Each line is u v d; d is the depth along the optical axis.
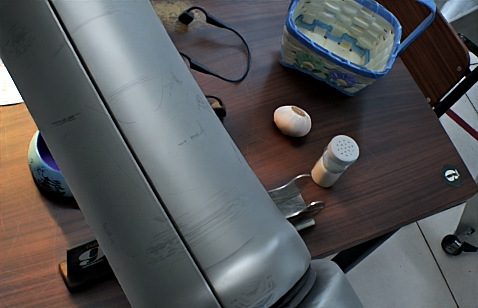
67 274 0.718
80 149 0.253
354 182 0.926
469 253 1.834
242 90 0.960
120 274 0.260
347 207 0.899
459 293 1.749
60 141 0.259
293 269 0.253
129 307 0.741
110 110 0.249
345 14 1.007
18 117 0.834
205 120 0.266
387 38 0.996
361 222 0.892
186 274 0.241
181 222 0.244
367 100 1.019
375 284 1.695
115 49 0.254
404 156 0.978
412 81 1.074
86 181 0.255
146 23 0.269
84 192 0.259
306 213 0.816
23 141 0.817
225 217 0.248
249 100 0.953
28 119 0.837
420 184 0.958
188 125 0.258
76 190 0.264
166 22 0.993
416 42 1.147
